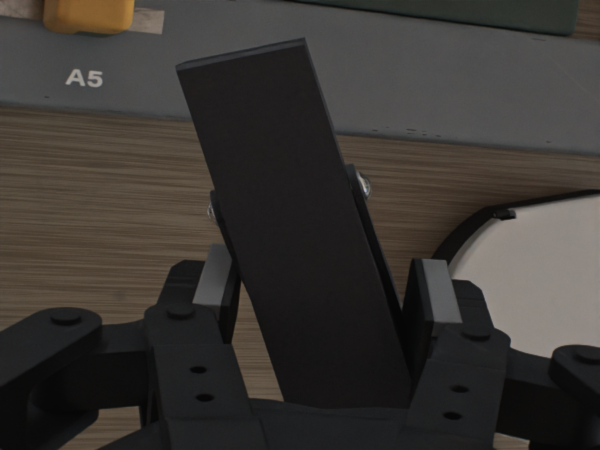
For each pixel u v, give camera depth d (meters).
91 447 0.420
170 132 0.421
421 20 0.421
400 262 0.460
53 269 0.409
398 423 0.165
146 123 0.417
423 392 0.164
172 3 0.386
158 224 0.422
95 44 0.378
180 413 0.153
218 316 0.203
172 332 0.187
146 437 0.156
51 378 0.188
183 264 0.229
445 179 0.464
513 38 0.435
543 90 0.442
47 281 0.409
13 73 0.369
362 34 0.412
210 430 0.145
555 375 0.188
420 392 0.164
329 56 0.408
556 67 0.443
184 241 0.426
